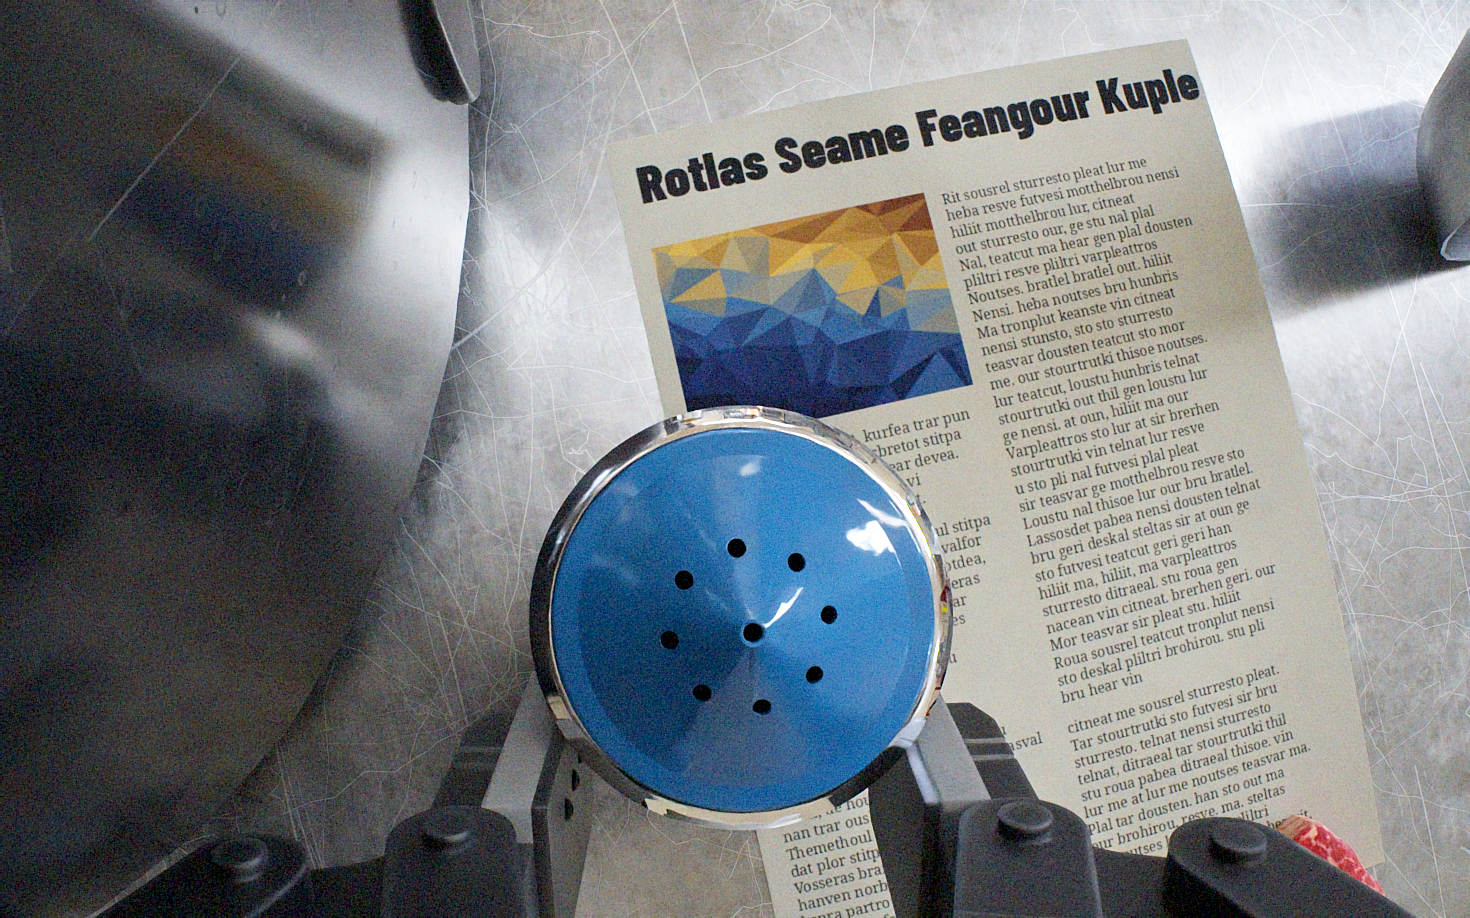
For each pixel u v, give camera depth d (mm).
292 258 108
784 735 105
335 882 98
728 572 102
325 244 116
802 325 212
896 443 209
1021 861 91
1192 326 211
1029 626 206
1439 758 203
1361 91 217
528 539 208
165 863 202
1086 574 207
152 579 98
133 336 81
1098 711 205
